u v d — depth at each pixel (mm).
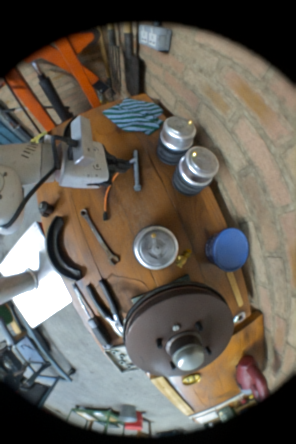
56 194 367
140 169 375
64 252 355
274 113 124
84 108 1092
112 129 385
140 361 197
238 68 113
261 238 310
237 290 349
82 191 368
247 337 338
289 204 190
